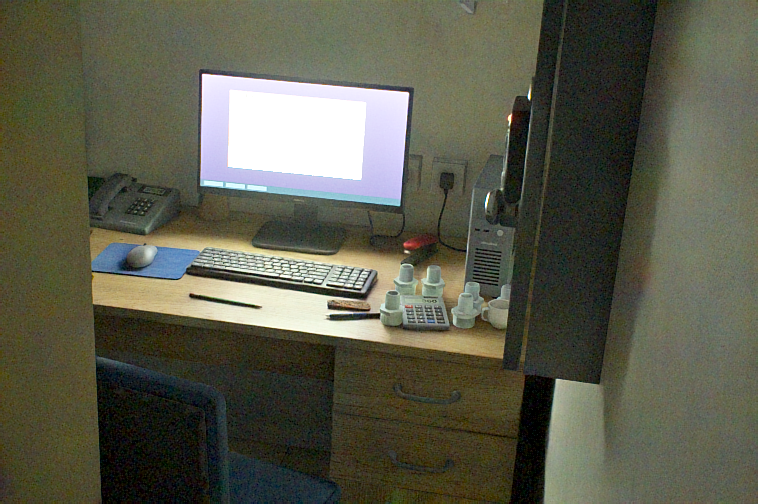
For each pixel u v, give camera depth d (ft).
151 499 5.658
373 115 8.457
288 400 10.225
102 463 5.696
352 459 7.674
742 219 1.244
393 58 8.866
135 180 9.408
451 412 7.390
